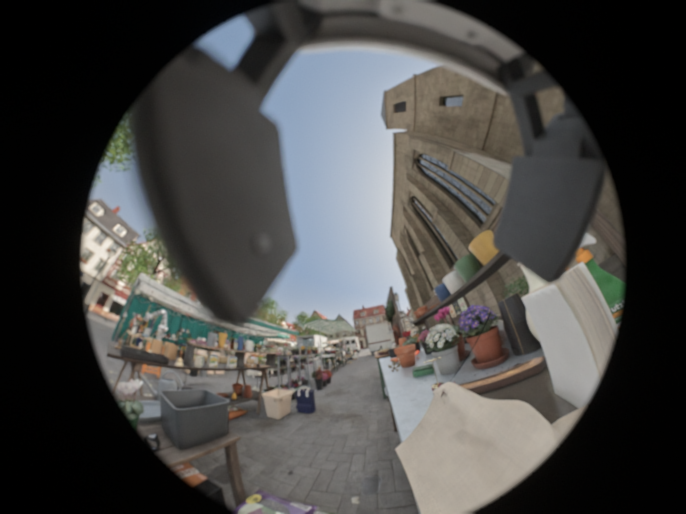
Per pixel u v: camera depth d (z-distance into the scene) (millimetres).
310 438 724
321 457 478
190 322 4190
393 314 1812
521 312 215
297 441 652
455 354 353
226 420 273
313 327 6015
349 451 557
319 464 401
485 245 386
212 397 348
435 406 92
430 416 87
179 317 3609
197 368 607
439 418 79
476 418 52
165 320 1268
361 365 5747
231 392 1085
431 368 416
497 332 264
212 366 808
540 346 137
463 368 324
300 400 1419
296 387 2300
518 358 174
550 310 63
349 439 724
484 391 142
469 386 183
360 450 561
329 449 582
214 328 5677
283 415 1099
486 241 383
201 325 4836
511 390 98
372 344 9768
